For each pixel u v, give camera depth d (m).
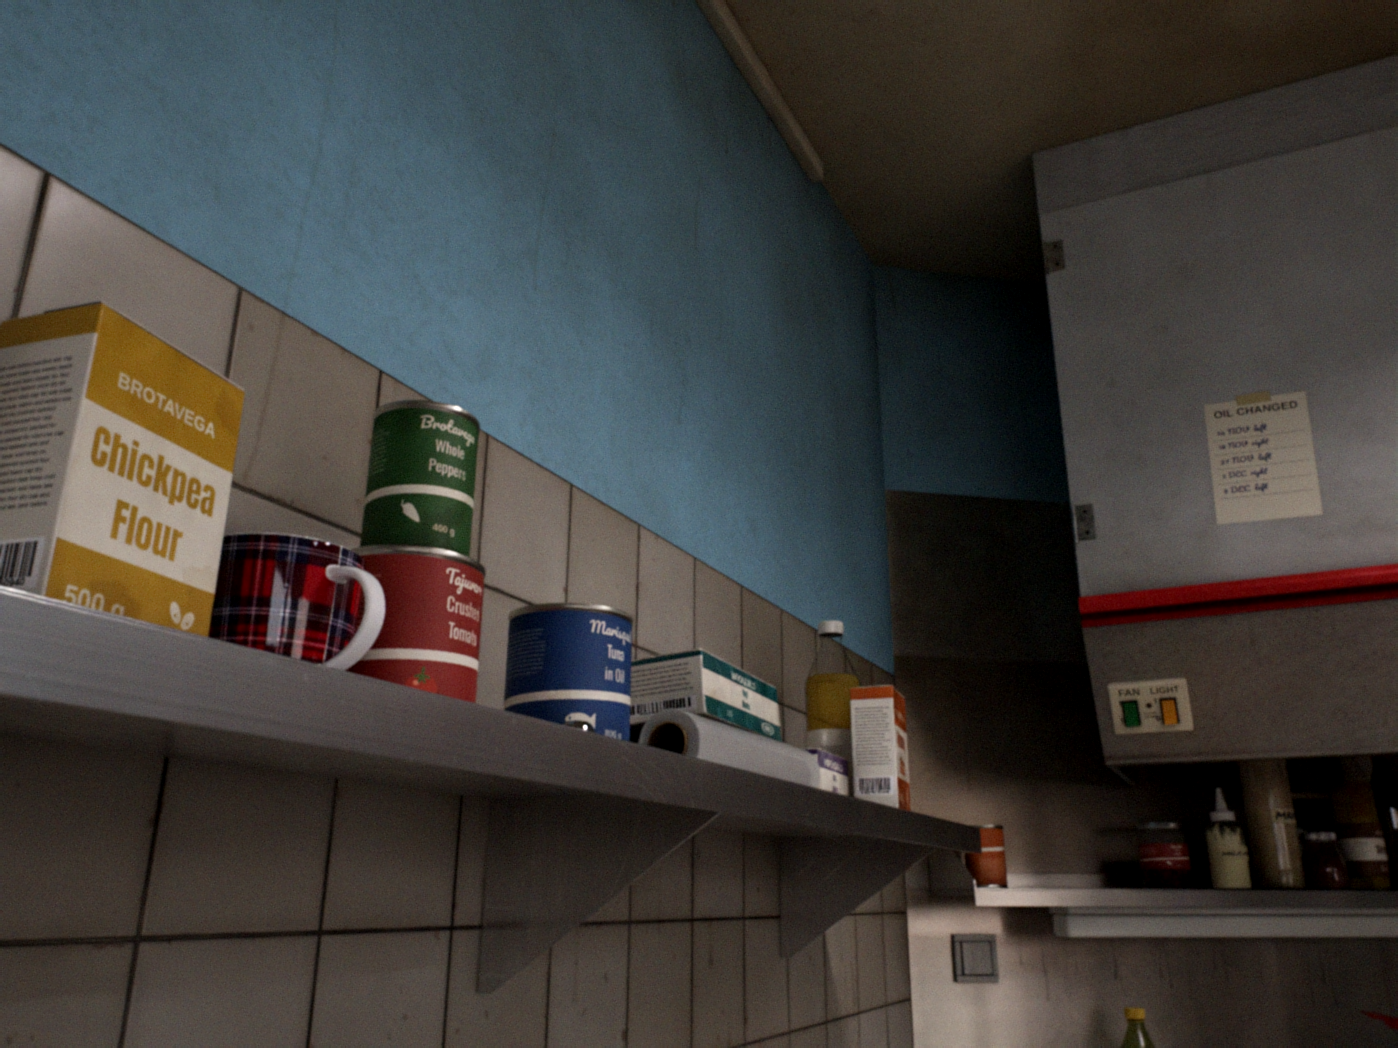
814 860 1.530
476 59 1.137
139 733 0.595
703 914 1.331
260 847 0.756
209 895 0.714
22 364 0.499
